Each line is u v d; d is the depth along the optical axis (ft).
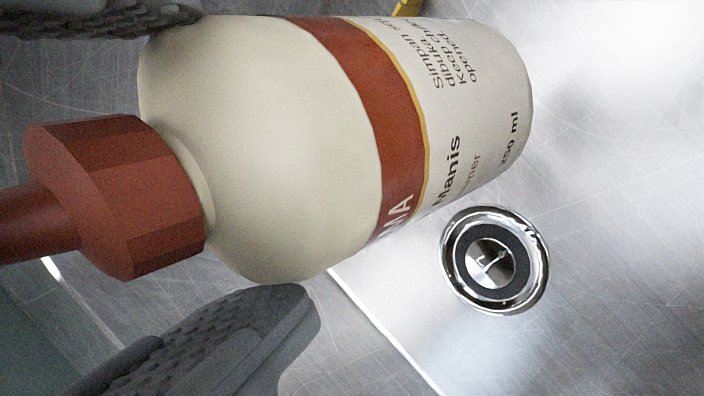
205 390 0.213
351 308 1.326
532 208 0.938
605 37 0.746
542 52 0.803
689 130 0.741
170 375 0.238
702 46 0.688
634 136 0.786
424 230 1.105
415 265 1.168
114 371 0.242
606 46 0.750
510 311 1.072
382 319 1.321
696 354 0.893
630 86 0.757
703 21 0.676
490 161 0.438
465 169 0.399
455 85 0.358
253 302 0.314
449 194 0.409
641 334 0.934
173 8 0.220
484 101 0.390
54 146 0.209
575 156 0.850
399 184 0.320
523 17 0.795
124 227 0.220
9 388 1.107
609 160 0.823
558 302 1.001
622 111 0.779
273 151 0.244
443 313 1.189
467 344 1.193
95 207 0.213
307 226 0.269
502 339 1.126
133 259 0.232
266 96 0.238
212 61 0.238
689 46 0.696
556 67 0.802
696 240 0.806
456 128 0.360
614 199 0.847
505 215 0.972
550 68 0.807
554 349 1.060
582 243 0.916
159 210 0.232
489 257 1.030
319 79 0.261
